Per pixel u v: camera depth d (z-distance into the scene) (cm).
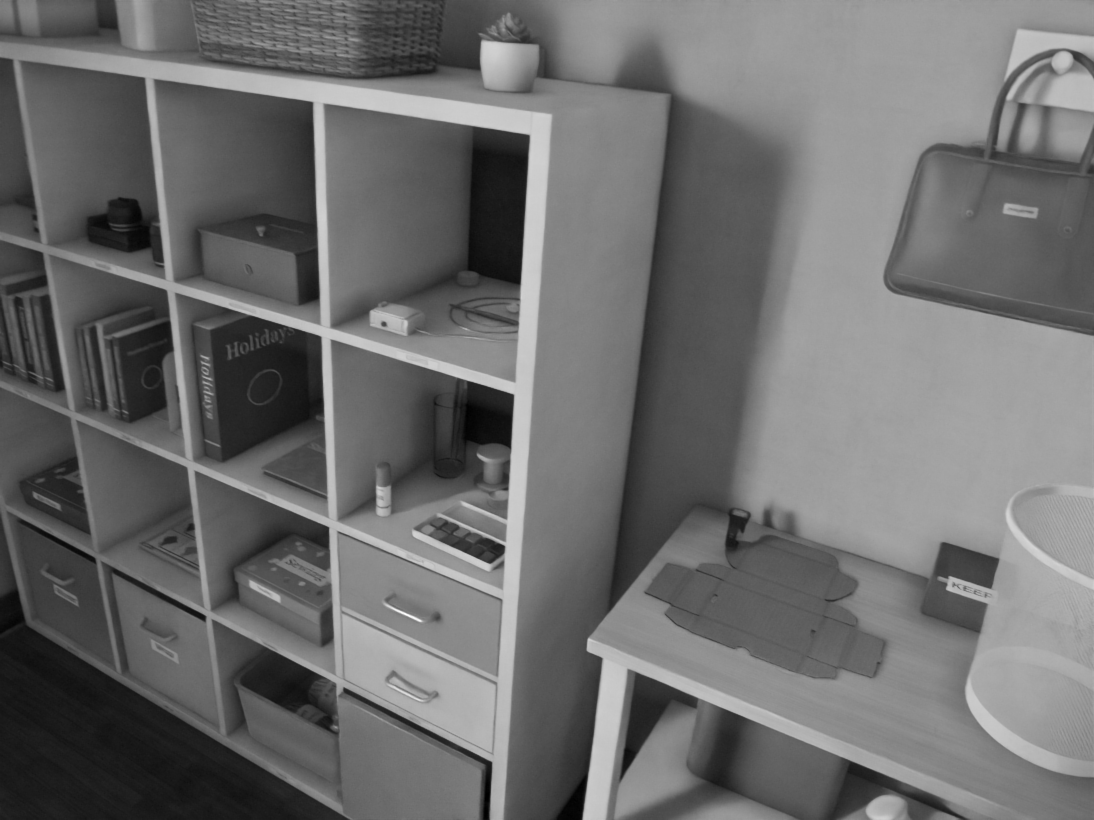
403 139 141.8
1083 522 131.9
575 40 145.2
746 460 156.2
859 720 116.4
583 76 146.7
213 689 195.6
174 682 203.1
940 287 118.7
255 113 159.0
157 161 144.8
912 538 146.1
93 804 182.4
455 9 153.8
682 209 146.3
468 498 163.1
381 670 161.5
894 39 122.5
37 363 188.9
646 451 165.7
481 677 149.2
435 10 138.2
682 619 132.7
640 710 188.6
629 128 128.3
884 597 141.3
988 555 140.8
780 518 156.8
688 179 144.0
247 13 131.6
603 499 160.6
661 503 168.1
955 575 134.9
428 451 173.9
